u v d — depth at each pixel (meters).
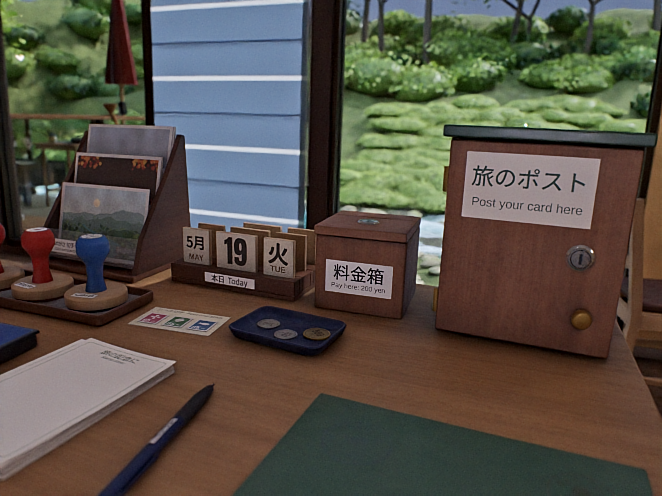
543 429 0.350
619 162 0.412
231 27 2.679
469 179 0.461
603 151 0.415
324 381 0.407
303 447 0.317
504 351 0.472
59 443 0.314
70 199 0.694
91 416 0.340
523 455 0.315
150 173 0.675
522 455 0.315
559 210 0.437
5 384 0.369
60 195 0.704
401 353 0.462
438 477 0.293
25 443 0.302
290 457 0.307
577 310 0.435
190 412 0.344
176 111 2.906
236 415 0.356
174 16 2.783
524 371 0.434
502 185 0.451
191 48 2.786
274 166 2.761
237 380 0.404
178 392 0.383
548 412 0.372
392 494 0.278
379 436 0.331
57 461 0.299
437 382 0.412
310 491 0.279
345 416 0.352
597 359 0.461
